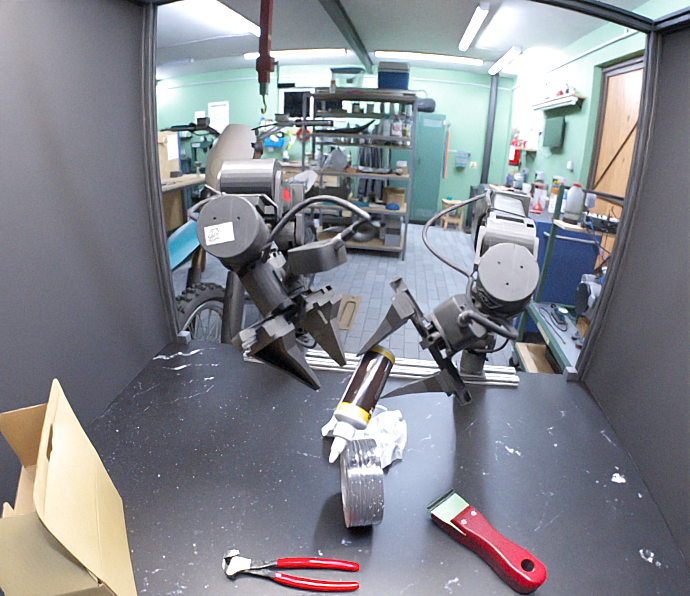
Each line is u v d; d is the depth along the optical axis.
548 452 0.678
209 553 0.465
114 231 0.712
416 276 3.734
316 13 2.951
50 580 0.258
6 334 0.452
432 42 3.749
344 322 2.757
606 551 0.461
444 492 0.598
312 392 0.839
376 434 0.715
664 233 0.605
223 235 0.331
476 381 0.888
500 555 0.448
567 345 1.641
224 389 0.825
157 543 0.463
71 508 0.304
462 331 0.333
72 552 0.262
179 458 0.626
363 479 0.478
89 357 0.666
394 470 0.643
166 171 3.983
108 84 0.591
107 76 0.581
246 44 4.012
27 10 0.343
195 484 0.578
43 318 0.535
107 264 0.703
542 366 1.976
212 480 0.591
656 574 0.403
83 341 0.646
